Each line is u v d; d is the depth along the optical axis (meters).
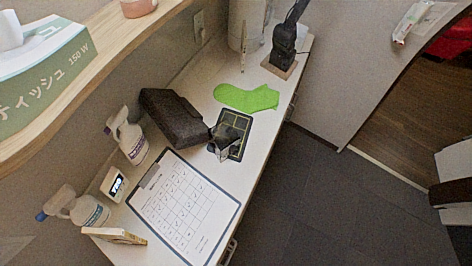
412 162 1.646
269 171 1.569
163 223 0.548
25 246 0.408
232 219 0.567
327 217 1.386
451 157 1.540
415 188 1.503
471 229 1.231
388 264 1.189
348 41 1.032
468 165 1.415
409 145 1.751
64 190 0.366
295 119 1.712
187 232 0.540
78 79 0.259
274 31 0.759
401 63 0.915
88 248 0.617
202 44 0.866
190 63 0.848
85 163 0.509
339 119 1.445
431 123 1.934
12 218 0.364
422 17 0.742
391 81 1.014
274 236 1.316
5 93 0.187
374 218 1.370
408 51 0.857
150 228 0.536
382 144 1.743
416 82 2.327
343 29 1.004
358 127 1.384
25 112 0.206
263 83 0.856
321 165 1.610
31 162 0.354
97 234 0.368
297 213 1.403
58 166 0.418
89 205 0.442
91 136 0.504
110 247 0.495
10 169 0.194
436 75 2.457
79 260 0.588
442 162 1.595
